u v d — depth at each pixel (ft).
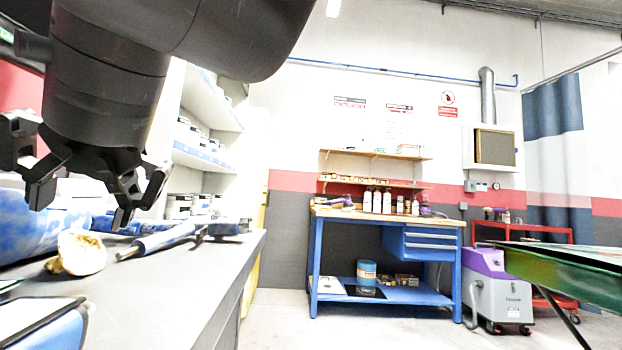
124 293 0.763
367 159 8.700
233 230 1.569
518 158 9.302
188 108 4.360
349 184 8.509
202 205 4.190
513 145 8.825
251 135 6.129
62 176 2.254
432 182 8.823
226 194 5.618
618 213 9.402
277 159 8.379
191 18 0.382
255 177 5.995
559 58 10.132
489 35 9.945
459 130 9.218
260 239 1.813
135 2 0.331
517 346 5.580
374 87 9.115
